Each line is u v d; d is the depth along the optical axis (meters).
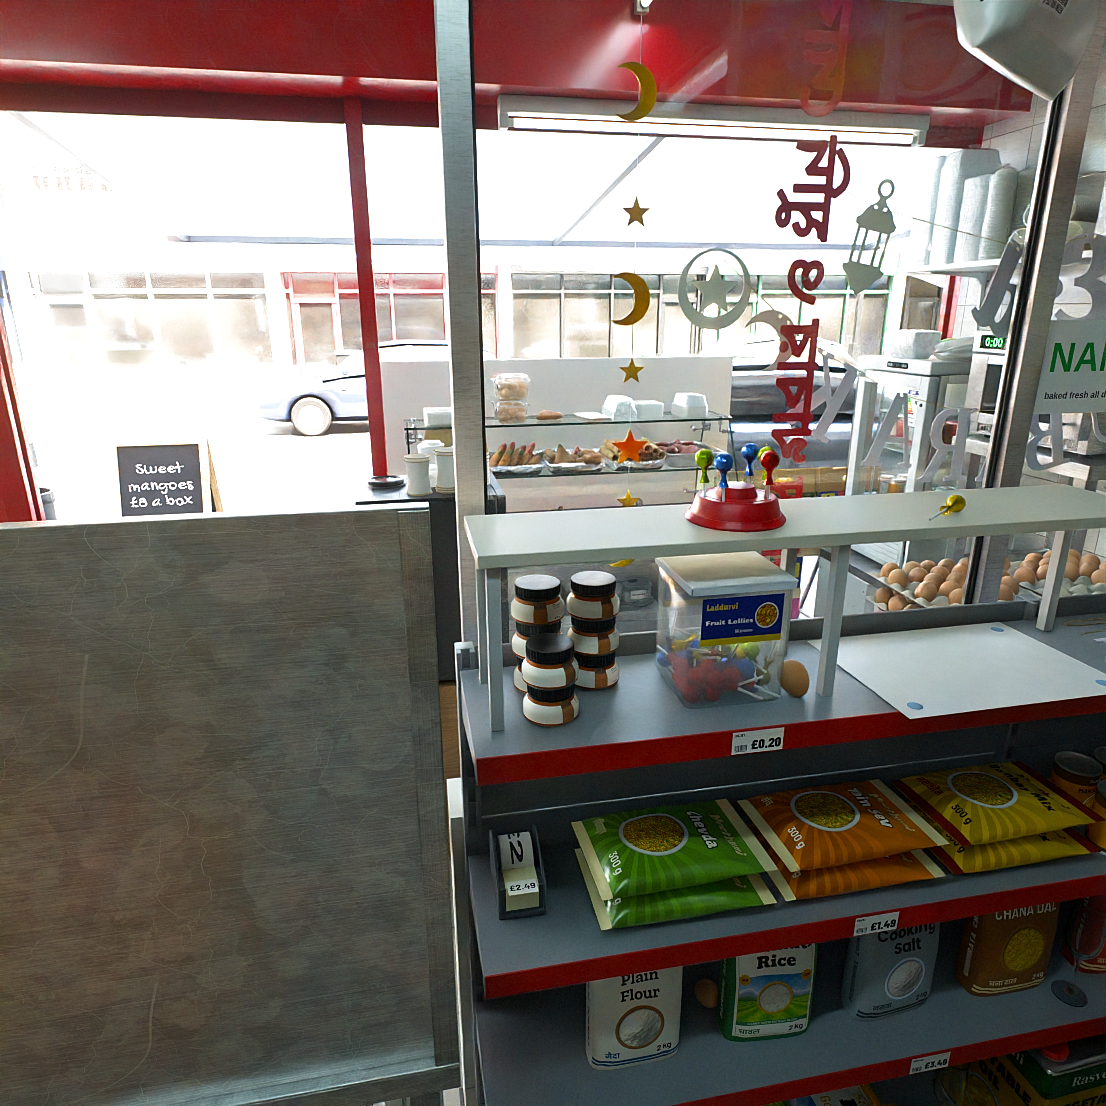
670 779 1.363
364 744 0.786
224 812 0.778
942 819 1.252
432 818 0.811
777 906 1.191
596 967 1.097
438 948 0.864
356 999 0.883
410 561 0.720
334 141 3.290
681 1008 1.392
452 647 2.369
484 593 1.109
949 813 1.249
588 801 1.343
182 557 0.694
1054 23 0.888
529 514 1.123
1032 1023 1.359
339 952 0.858
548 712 1.020
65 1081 0.839
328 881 0.827
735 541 0.993
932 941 1.344
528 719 1.039
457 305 1.148
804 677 1.091
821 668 1.106
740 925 1.154
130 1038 0.839
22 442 2.624
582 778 1.326
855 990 1.357
